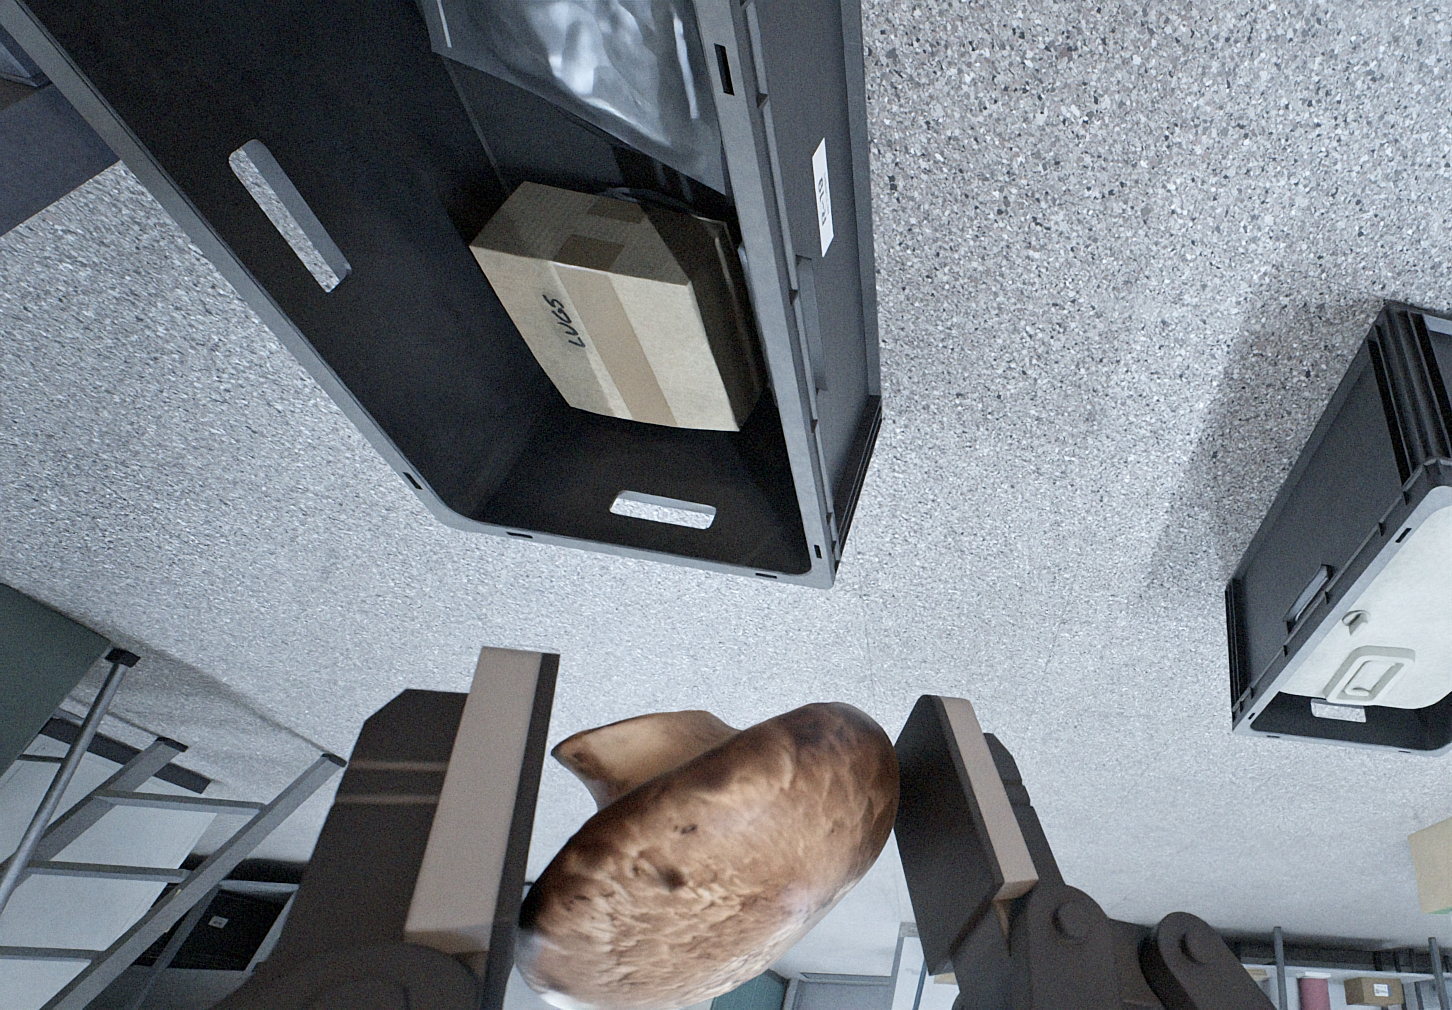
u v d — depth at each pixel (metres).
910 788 0.109
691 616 1.462
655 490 0.819
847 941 5.263
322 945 0.053
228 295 0.860
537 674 0.075
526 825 0.063
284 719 1.942
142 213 0.777
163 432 1.051
